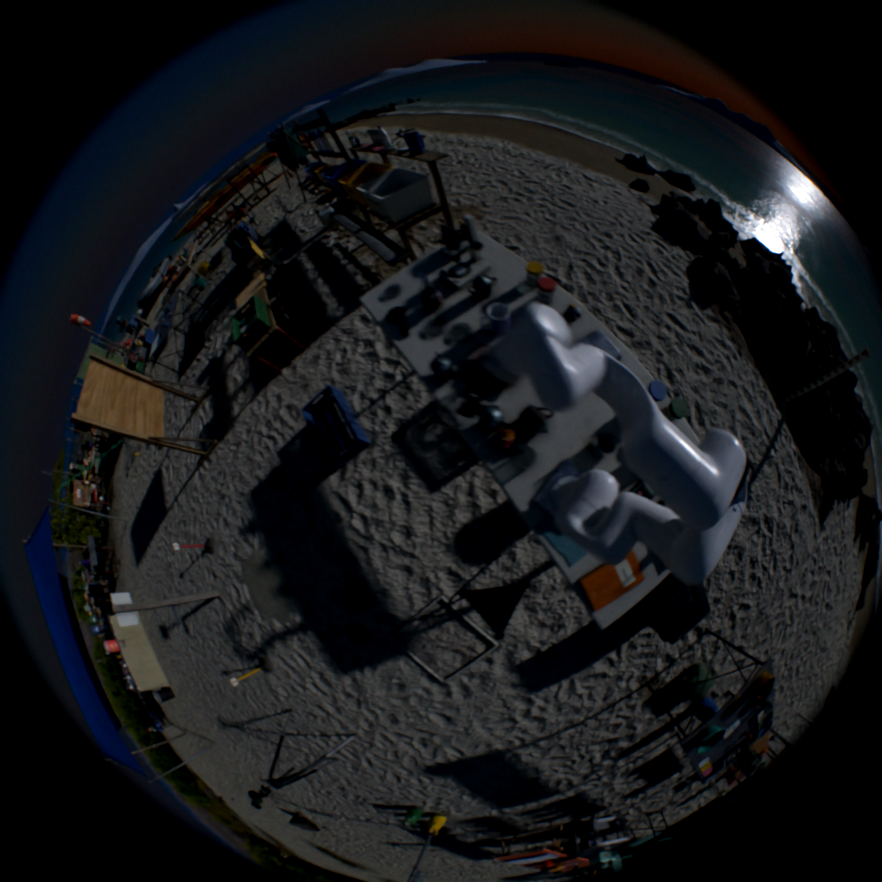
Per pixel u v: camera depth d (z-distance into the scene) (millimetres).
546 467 860
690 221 1452
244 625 1786
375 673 1463
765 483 1045
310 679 1537
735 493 214
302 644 1628
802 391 858
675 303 1527
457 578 1524
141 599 2459
